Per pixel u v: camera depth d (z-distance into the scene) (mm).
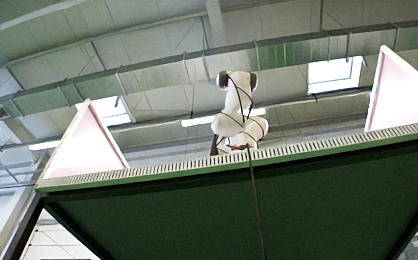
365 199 991
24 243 804
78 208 1026
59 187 901
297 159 801
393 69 1185
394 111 1242
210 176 841
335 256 1345
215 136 1413
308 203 996
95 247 1202
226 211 1023
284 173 820
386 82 1273
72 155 1238
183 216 1047
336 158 784
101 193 893
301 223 1094
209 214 1037
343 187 934
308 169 810
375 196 980
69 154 1216
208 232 1133
